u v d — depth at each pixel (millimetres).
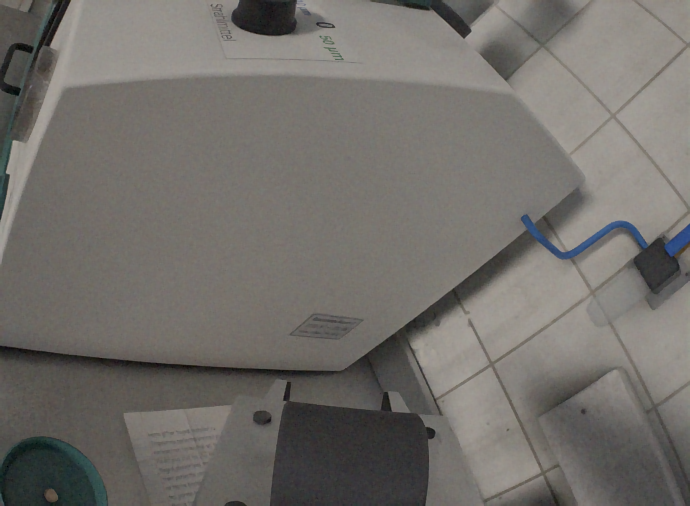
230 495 110
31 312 292
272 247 335
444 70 272
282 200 299
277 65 224
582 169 509
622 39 480
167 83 202
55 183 219
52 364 344
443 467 133
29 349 335
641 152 457
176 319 366
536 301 527
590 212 496
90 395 354
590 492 387
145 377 406
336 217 333
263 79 221
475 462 539
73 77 182
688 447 364
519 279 548
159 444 372
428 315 628
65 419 324
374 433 118
